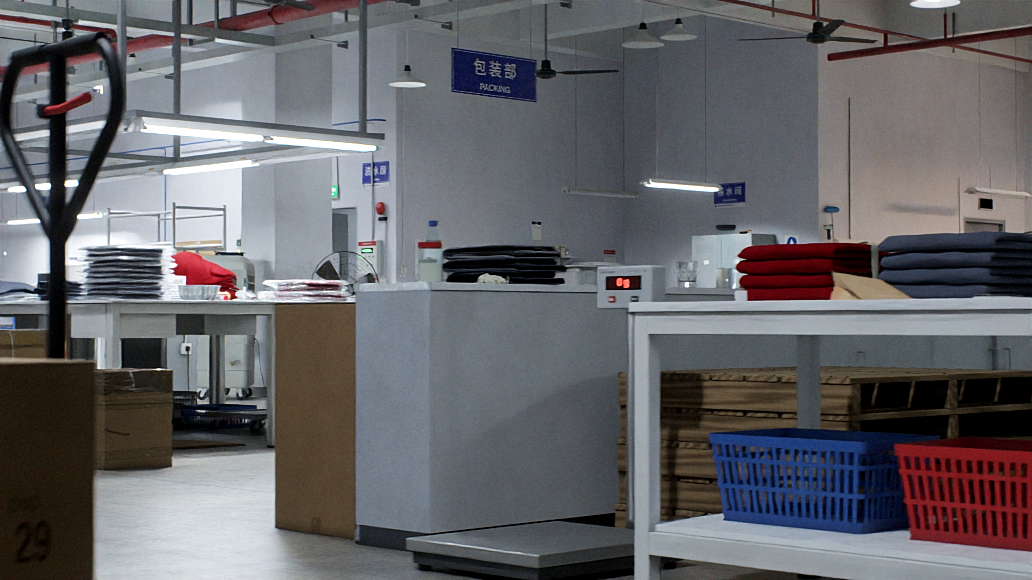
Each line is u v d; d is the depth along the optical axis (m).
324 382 6.314
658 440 4.737
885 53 19.189
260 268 18.274
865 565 4.205
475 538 5.398
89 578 2.205
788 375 5.801
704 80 21.302
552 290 6.184
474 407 5.921
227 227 21.904
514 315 6.058
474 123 20.428
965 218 22.259
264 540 6.158
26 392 2.148
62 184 2.816
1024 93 23.292
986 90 22.642
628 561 5.293
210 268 12.787
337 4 16.222
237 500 7.550
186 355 14.143
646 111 21.972
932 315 4.080
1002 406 6.176
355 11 18.858
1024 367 8.452
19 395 2.141
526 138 21.019
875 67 20.898
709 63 21.249
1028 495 4.141
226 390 18.616
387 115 19.696
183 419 12.938
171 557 5.713
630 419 5.704
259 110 18.319
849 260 4.770
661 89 21.798
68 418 2.187
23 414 2.144
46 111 2.798
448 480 5.834
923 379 5.826
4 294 11.634
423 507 5.796
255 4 18.081
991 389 6.460
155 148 22.829
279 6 16.902
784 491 4.656
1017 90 23.185
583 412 6.293
